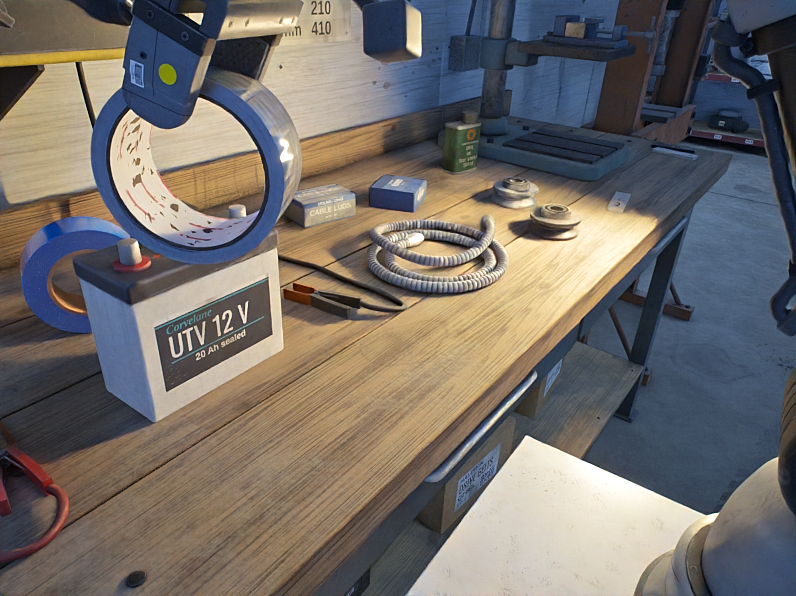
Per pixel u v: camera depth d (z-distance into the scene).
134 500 0.508
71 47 0.626
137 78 0.320
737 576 0.294
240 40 0.376
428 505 1.306
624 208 1.213
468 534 0.552
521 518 0.570
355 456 0.564
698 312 2.724
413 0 1.491
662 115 2.064
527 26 2.007
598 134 1.785
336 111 1.396
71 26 0.619
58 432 0.577
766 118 0.234
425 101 1.671
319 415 0.613
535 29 2.059
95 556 0.460
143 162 0.398
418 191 1.144
